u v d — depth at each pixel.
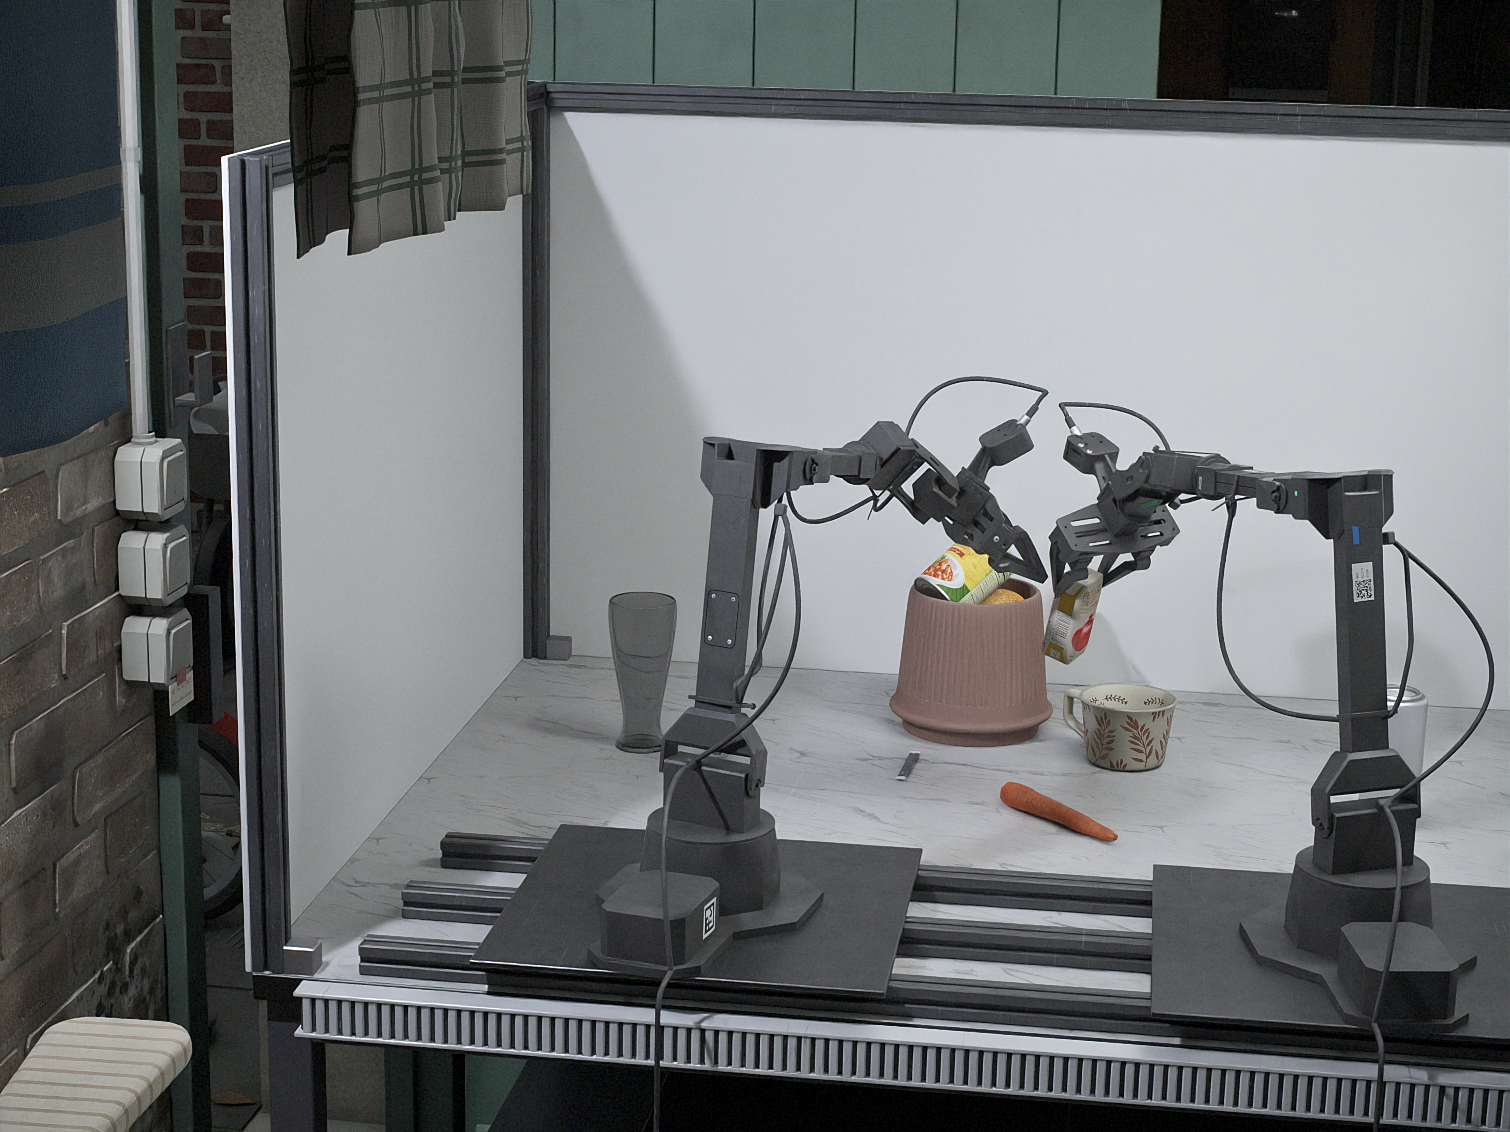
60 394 1.096
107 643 2.578
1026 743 3.193
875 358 3.376
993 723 3.159
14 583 2.368
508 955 2.421
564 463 3.469
